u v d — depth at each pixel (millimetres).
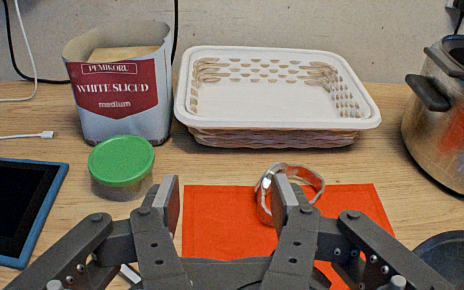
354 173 448
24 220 336
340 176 442
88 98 397
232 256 341
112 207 379
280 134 449
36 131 474
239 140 450
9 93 553
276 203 152
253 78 596
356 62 658
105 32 460
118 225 124
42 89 567
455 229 375
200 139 459
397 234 370
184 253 340
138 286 86
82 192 392
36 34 562
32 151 440
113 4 544
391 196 418
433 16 585
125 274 310
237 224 373
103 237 113
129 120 425
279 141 457
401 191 425
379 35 616
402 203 409
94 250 116
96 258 117
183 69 499
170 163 442
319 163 460
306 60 583
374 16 587
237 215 383
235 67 582
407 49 638
